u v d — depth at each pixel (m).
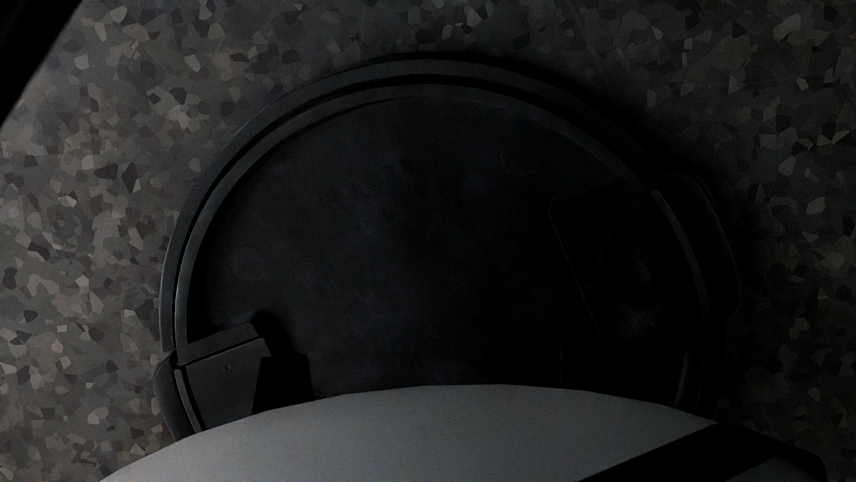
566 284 0.142
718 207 0.141
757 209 0.140
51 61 0.146
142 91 0.146
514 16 0.138
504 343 0.145
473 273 0.144
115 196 0.150
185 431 0.152
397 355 0.148
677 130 0.139
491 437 0.086
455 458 0.084
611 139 0.135
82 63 0.146
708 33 0.136
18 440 0.161
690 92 0.138
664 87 0.138
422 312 0.146
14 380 0.159
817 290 0.142
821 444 0.147
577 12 0.137
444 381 0.148
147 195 0.149
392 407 0.091
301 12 0.141
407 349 0.147
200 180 0.143
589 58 0.138
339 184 0.143
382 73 0.137
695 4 0.135
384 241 0.144
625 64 0.138
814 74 0.136
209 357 0.147
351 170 0.142
